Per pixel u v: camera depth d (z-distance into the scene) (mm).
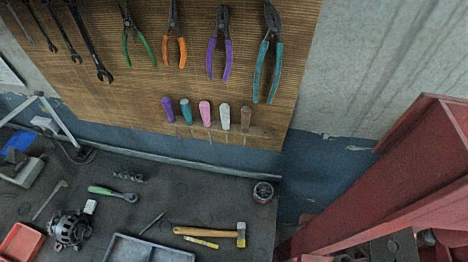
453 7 302
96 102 752
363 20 368
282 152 786
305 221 733
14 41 598
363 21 370
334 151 717
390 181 309
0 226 810
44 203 886
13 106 996
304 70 474
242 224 799
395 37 375
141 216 858
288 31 409
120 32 487
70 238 705
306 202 1135
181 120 694
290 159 813
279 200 1181
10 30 539
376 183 349
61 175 986
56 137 1124
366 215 361
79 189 937
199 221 842
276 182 939
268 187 863
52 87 737
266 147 751
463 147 187
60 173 993
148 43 467
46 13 473
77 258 741
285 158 815
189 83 583
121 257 747
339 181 879
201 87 586
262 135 644
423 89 446
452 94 433
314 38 424
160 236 805
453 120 207
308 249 656
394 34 371
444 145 213
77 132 1049
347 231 422
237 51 473
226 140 722
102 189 907
